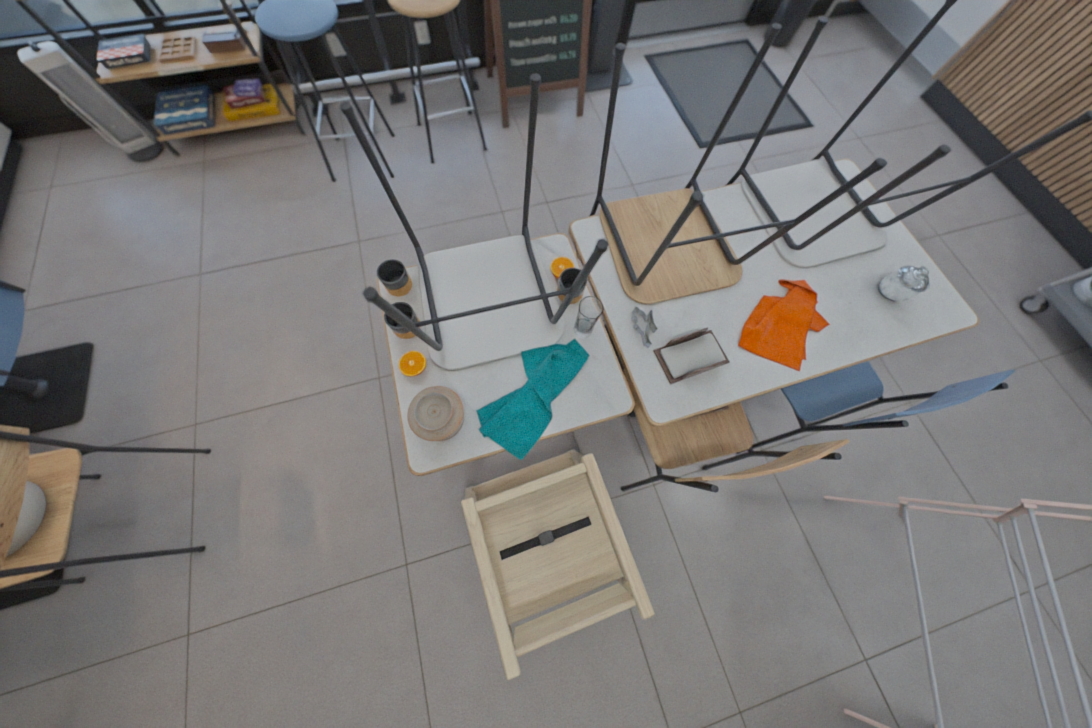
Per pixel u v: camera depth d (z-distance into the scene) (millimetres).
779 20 2662
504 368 1022
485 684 1360
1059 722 1372
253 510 1544
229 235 2030
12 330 1339
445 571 1486
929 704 1379
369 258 2004
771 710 1358
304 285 1933
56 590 1414
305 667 1362
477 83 2528
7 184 2081
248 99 2114
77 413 1648
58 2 2713
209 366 1760
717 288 1124
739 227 1224
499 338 1041
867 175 747
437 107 2440
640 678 1381
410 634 1407
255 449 1631
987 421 1781
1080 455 1735
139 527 1508
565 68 2209
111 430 1641
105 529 1502
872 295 1145
